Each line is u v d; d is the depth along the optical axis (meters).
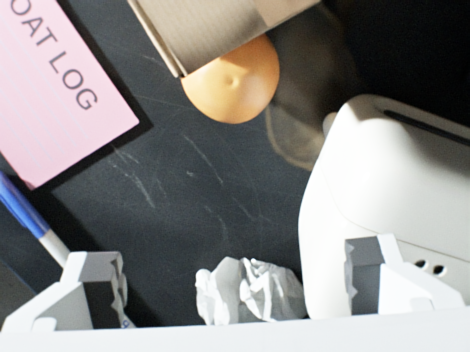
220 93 0.338
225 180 0.410
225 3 0.269
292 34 0.379
